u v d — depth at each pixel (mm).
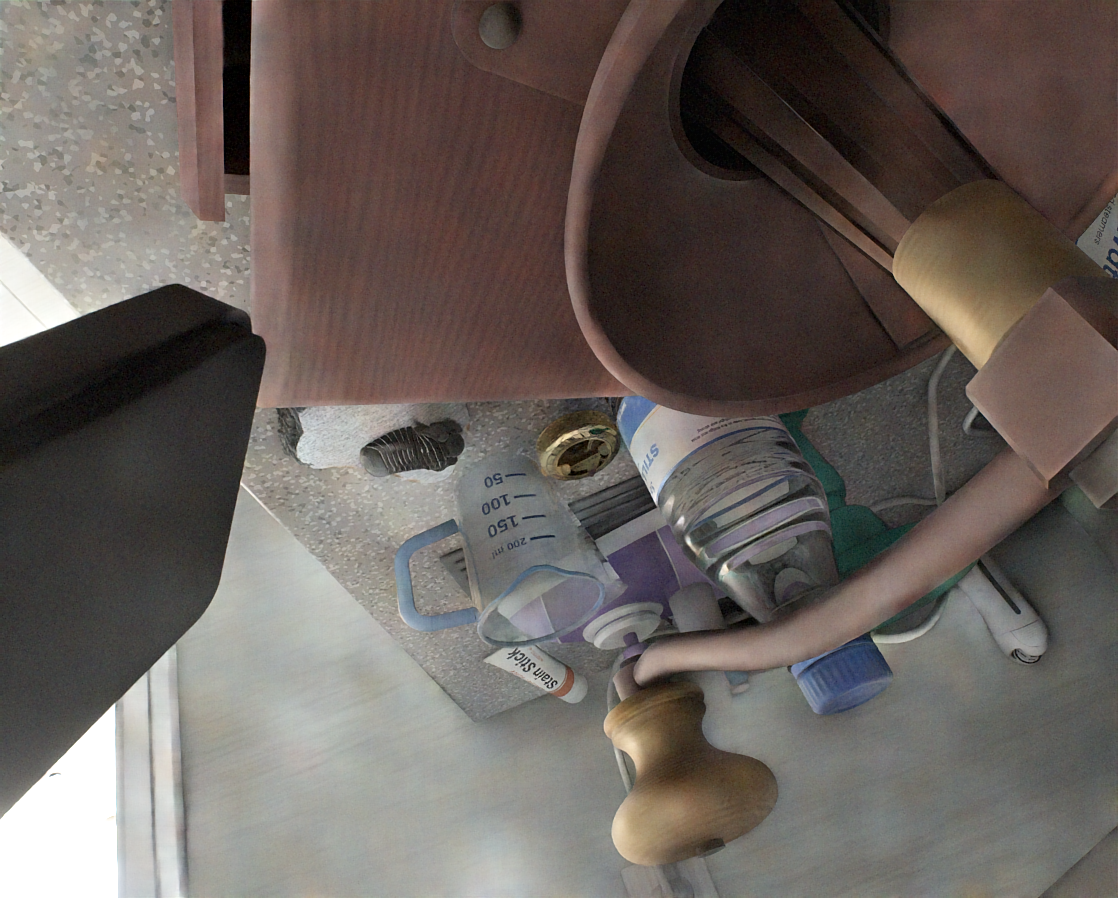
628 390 229
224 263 318
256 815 781
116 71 254
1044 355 104
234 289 329
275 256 163
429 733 793
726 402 175
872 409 559
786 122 141
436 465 398
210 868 760
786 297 189
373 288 175
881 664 281
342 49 136
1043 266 108
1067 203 166
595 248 152
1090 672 707
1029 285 108
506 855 717
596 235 152
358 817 761
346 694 834
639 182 164
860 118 131
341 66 138
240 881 748
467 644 640
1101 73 151
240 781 803
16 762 52
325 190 154
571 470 481
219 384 58
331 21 132
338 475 436
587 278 133
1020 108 164
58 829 2353
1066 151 162
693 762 200
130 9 242
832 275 189
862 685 277
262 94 140
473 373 204
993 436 649
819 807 690
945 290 118
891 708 724
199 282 321
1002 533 122
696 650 195
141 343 51
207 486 63
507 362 205
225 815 787
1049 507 801
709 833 196
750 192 182
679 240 177
